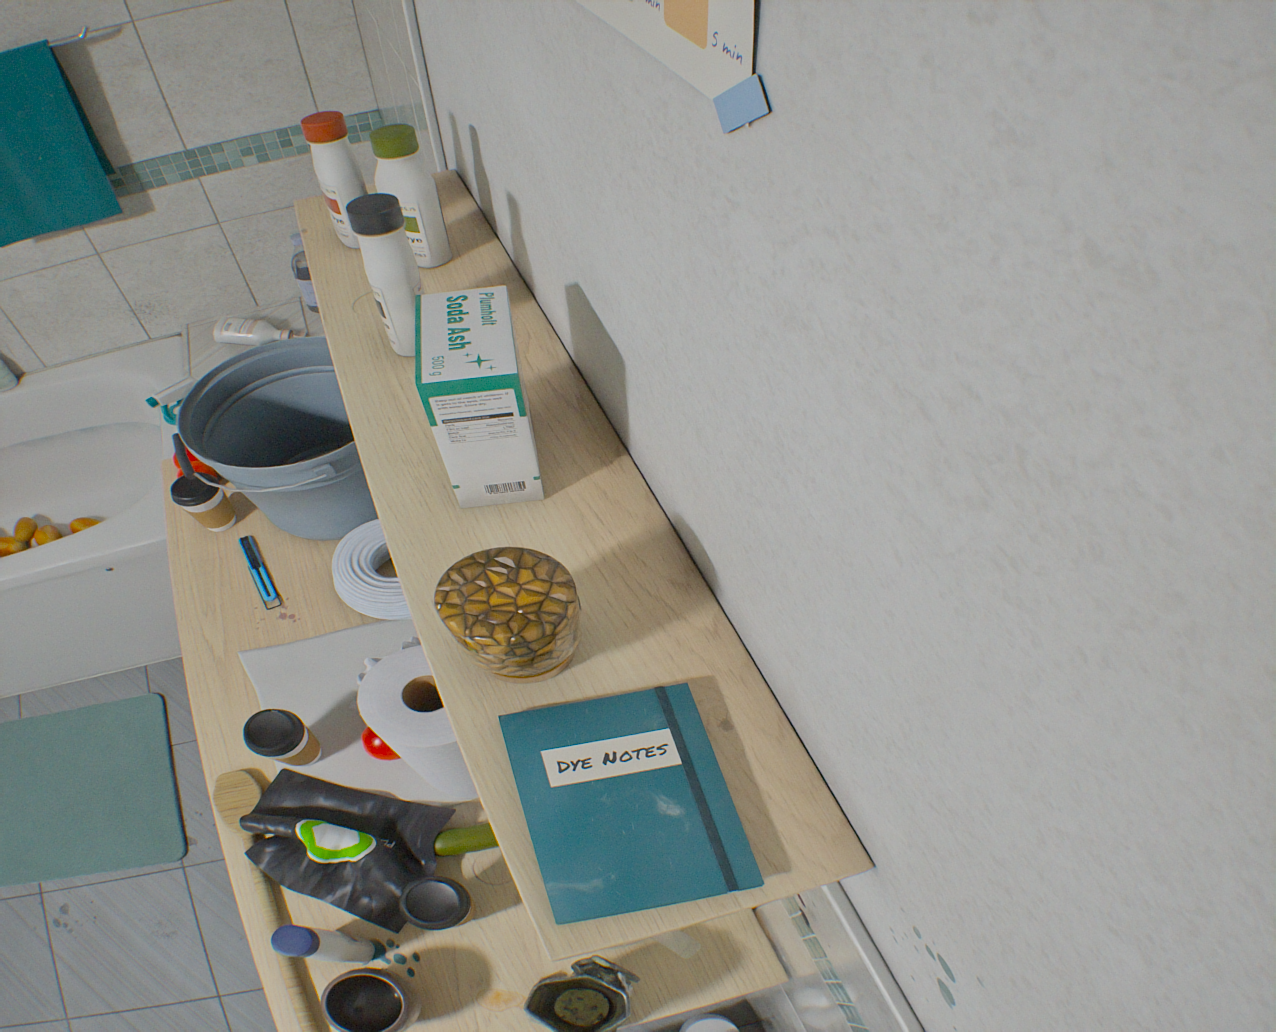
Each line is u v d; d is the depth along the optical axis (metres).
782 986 0.937
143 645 1.841
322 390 1.215
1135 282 0.158
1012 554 0.239
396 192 0.737
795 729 0.519
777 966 0.837
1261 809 0.169
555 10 0.410
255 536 1.216
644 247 0.440
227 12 1.297
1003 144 0.174
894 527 0.303
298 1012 0.786
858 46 0.203
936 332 0.233
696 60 0.288
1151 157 0.139
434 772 0.867
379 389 0.711
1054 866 0.269
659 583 0.586
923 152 0.202
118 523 1.552
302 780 0.974
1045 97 0.155
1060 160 0.161
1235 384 0.145
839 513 0.344
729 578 0.533
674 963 0.843
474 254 0.833
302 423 1.255
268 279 1.872
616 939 0.436
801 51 0.228
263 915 0.860
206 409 1.107
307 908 0.880
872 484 0.307
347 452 1.017
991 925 0.335
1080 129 0.152
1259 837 0.171
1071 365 0.187
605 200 0.469
